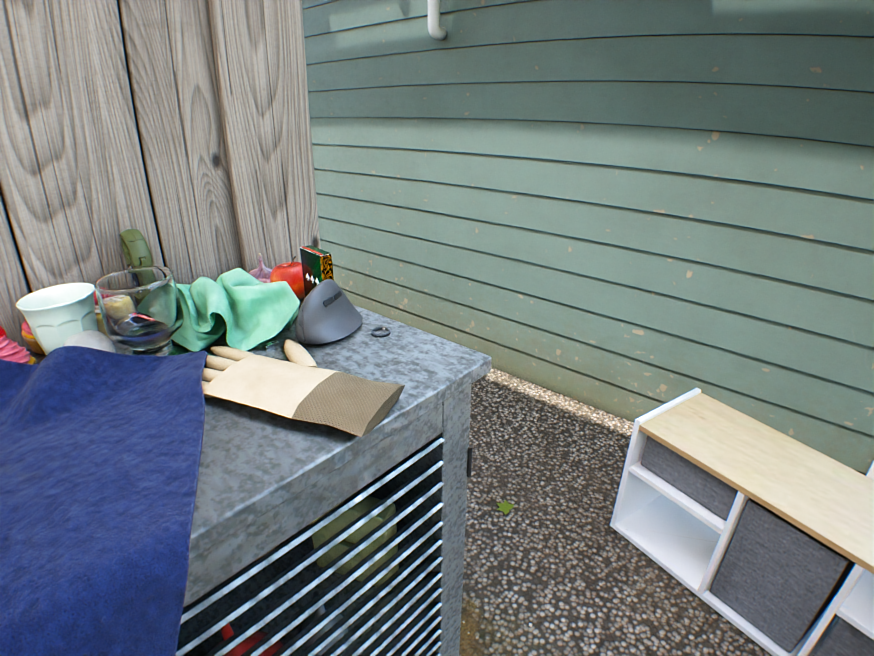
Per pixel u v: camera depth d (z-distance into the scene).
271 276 0.744
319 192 2.833
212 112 0.728
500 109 1.895
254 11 0.709
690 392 1.412
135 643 0.302
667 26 1.411
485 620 1.187
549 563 1.344
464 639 1.140
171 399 0.491
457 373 0.559
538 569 1.326
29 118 0.551
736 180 1.436
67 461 0.398
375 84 2.279
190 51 0.675
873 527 0.921
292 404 0.469
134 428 0.452
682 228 1.593
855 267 1.290
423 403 0.515
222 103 0.724
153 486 0.381
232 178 0.773
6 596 0.274
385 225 2.552
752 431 1.246
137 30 0.613
